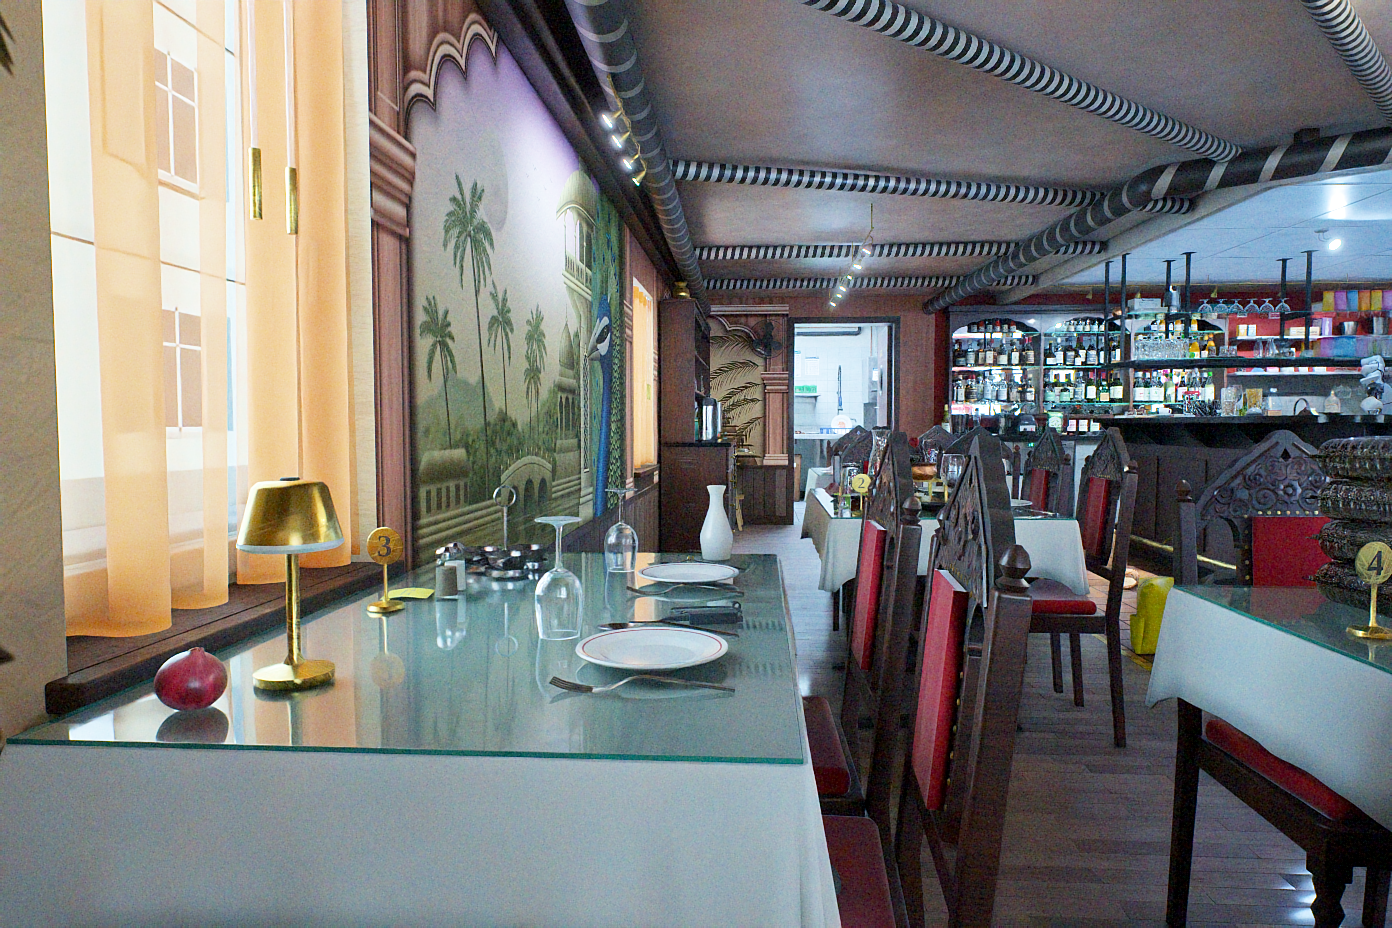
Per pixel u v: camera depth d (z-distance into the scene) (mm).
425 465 1951
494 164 2453
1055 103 3463
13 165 873
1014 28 2803
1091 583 5632
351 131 1667
